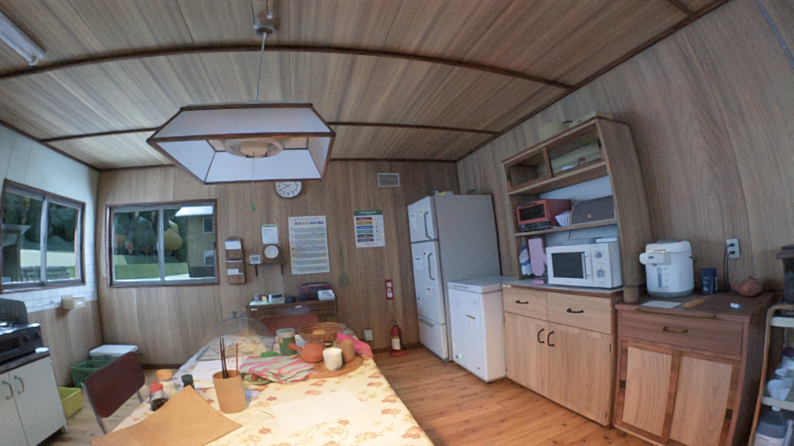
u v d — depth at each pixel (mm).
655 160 1351
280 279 2860
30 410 838
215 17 989
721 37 855
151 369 2316
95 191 2358
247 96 1698
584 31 1219
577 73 1636
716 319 766
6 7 514
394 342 2938
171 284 2553
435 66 1591
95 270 2293
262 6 988
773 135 757
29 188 1459
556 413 1468
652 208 1398
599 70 1573
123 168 2486
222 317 2641
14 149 1282
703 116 1052
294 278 2901
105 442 426
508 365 1997
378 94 1886
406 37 1315
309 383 914
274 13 1043
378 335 3054
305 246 2950
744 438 648
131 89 1329
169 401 627
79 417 1235
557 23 1180
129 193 2505
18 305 1073
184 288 2570
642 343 1063
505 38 1328
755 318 682
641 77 1334
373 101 1979
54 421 966
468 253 2760
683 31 1022
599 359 1263
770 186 799
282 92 1720
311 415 693
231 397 682
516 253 2141
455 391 1983
